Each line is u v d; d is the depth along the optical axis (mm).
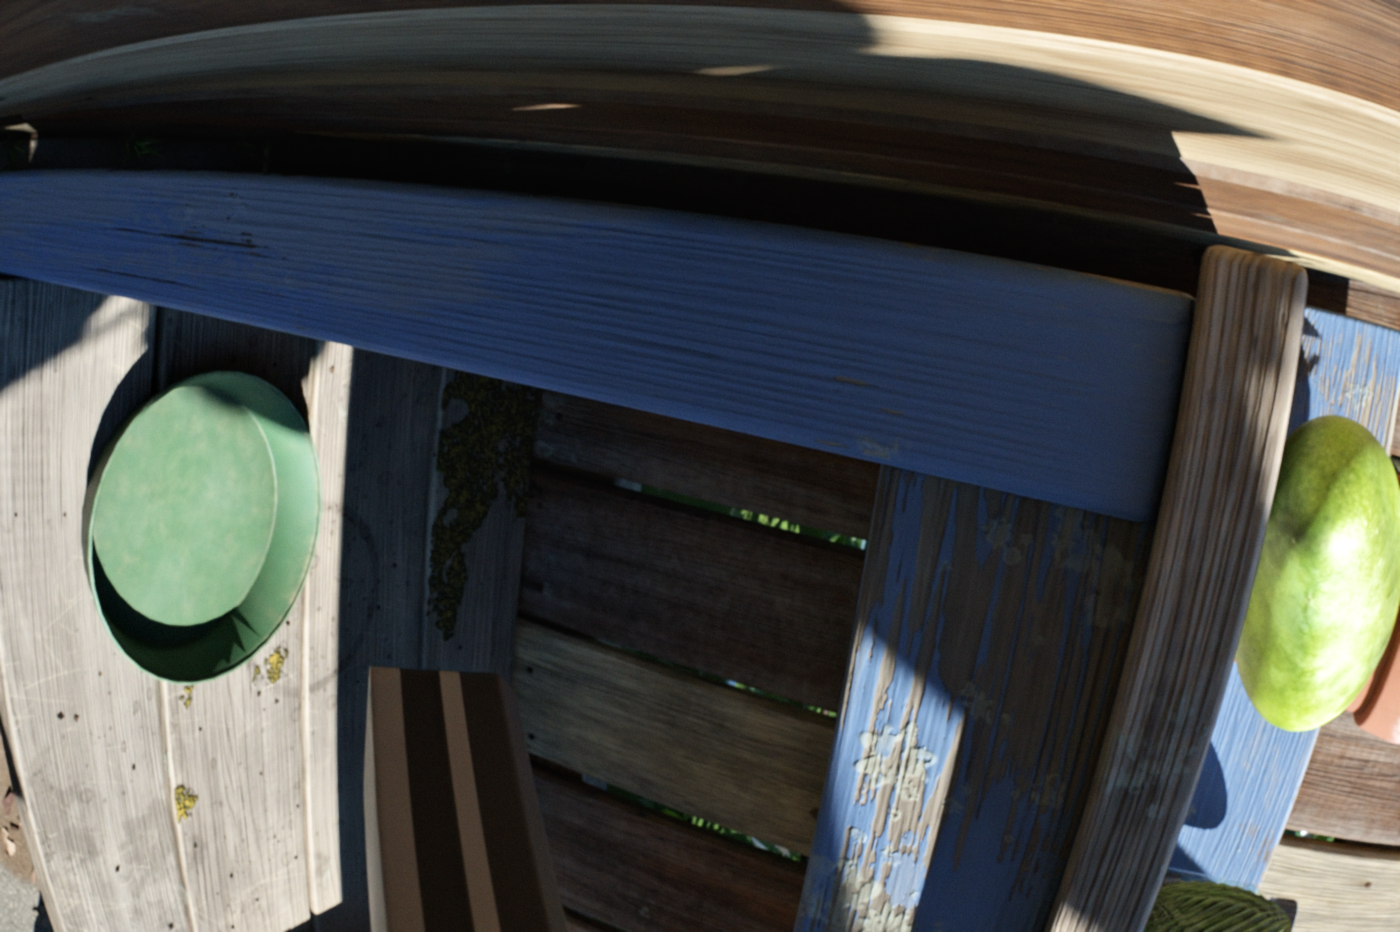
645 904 832
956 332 221
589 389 261
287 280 303
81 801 475
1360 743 578
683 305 247
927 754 249
